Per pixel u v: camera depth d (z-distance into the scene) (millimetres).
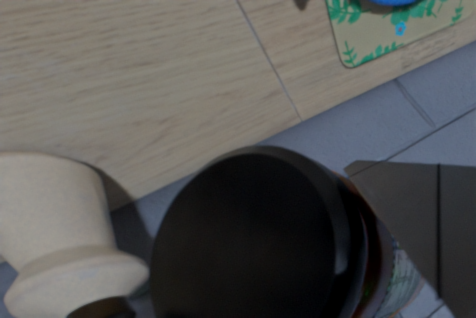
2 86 185
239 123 318
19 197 200
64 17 179
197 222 76
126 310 211
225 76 269
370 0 286
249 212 73
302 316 66
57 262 192
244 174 75
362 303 82
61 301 192
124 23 198
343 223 69
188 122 280
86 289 199
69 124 222
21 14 168
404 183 56
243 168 75
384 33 344
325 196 70
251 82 290
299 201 71
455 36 440
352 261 68
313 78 334
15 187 201
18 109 198
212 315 71
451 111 429
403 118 410
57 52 189
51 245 200
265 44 269
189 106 269
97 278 202
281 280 69
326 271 67
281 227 71
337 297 67
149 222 308
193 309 72
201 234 75
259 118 329
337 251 67
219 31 238
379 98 413
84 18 185
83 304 198
